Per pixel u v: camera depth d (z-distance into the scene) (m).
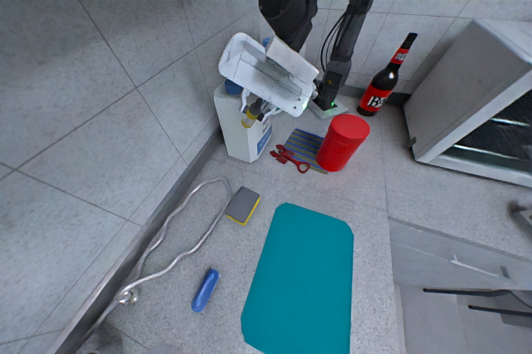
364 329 0.328
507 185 0.508
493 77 0.375
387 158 0.576
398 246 0.614
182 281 0.379
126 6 0.255
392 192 0.500
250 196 0.465
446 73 0.521
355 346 0.315
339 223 0.447
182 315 0.345
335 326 0.330
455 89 0.469
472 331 0.961
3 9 0.163
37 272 0.243
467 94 0.427
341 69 0.595
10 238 0.209
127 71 0.281
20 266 0.224
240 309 0.349
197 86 0.453
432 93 0.558
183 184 0.490
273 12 0.227
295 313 0.342
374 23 0.591
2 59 0.170
